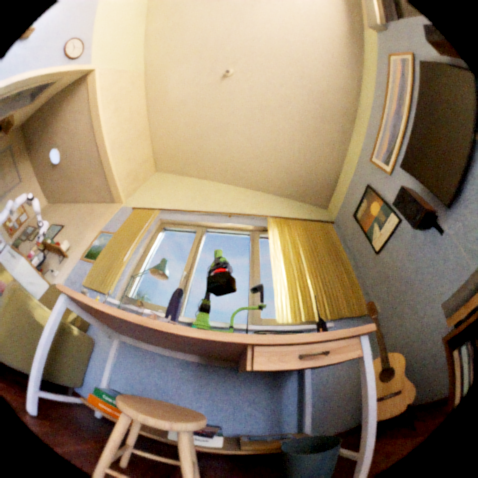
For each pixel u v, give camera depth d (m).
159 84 1.979
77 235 1.719
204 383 0.778
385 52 0.525
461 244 0.341
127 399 0.269
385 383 0.445
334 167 1.903
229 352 0.611
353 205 1.645
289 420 0.557
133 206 2.235
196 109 2.117
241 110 1.925
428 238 0.634
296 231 1.855
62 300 0.470
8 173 1.125
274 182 2.412
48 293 0.771
